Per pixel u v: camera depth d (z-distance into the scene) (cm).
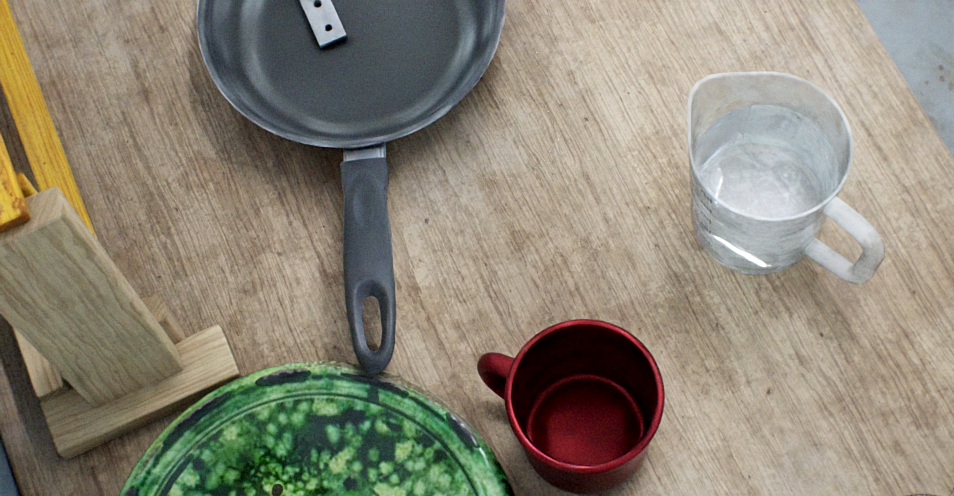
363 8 112.9
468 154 108.7
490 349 103.6
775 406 100.9
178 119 111.2
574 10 112.1
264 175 109.2
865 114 107.6
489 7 110.0
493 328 104.1
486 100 110.0
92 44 113.9
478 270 105.6
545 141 108.6
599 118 108.9
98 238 108.4
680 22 111.1
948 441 99.3
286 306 105.6
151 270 107.3
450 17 112.3
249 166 109.5
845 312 102.8
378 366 98.6
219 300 106.1
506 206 107.1
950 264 103.4
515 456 100.9
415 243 106.6
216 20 110.9
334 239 107.1
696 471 99.8
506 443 101.3
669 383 101.9
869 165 106.3
